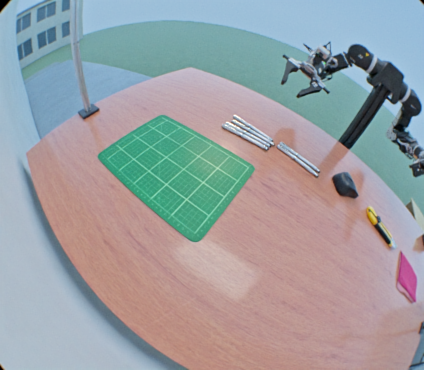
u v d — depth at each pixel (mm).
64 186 272
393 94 334
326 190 393
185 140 396
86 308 168
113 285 203
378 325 186
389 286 248
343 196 395
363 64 358
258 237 292
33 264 120
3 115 194
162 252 250
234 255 268
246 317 211
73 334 90
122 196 290
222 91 597
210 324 199
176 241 265
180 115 457
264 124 505
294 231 310
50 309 90
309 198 365
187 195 314
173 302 210
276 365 162
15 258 87
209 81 641
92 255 220
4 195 123
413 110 300
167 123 424
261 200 338
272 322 209
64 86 2113
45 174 274
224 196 326
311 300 234
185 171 344
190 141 397
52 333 63
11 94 334
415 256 315
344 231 329
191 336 184
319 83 378
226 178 352
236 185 346
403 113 363
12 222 120
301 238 304
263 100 617
